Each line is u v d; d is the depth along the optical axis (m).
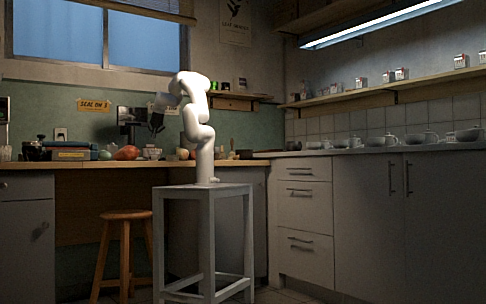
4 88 2.372
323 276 2.384
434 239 1.830
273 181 2.780
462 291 1.727
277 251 2.742
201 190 1.924
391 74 2.521
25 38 2.547
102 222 2.631
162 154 2.909
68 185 2.523
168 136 2.939
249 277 2.243
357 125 2.903
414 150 1.889
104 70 2.699
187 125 2.093
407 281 1.938
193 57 3.074
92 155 2.273
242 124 3.305
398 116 2.633
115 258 2.699
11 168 1.898
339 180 2.287
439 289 1.809
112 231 2.665
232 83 3.264
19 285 1.933
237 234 2.631
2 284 1.894
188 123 2.089
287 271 2.644
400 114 2.621
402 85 2.465
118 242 2.714
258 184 2.738
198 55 3.099
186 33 3.115
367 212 2.130
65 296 2.520
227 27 3.251
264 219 2.757
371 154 2.111
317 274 2.424
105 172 2.652
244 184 2.208
